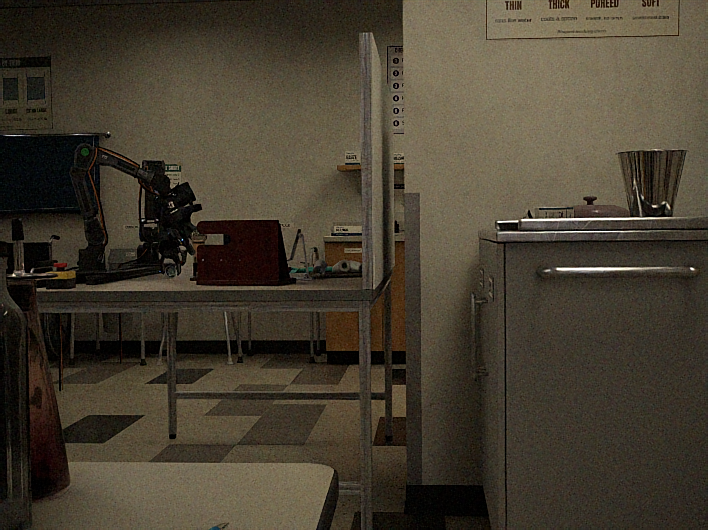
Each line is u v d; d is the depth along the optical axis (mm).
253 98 6844
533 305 2134
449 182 2981
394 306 6219
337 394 4085
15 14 6968
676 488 2125
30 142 6922
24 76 6982
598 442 2135
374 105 2657
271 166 6855
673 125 2914
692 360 2109
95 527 701
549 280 2128
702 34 2894
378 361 6324
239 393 4122
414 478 3032
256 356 6762
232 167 6880
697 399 2112
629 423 2127
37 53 6967
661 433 2122
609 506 2140
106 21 6912
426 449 3026
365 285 2604
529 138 2953
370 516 2642
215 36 6848
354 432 4244
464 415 3010
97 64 6932
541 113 2947
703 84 2901
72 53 6945
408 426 3026
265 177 6863
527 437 2149
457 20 2956
